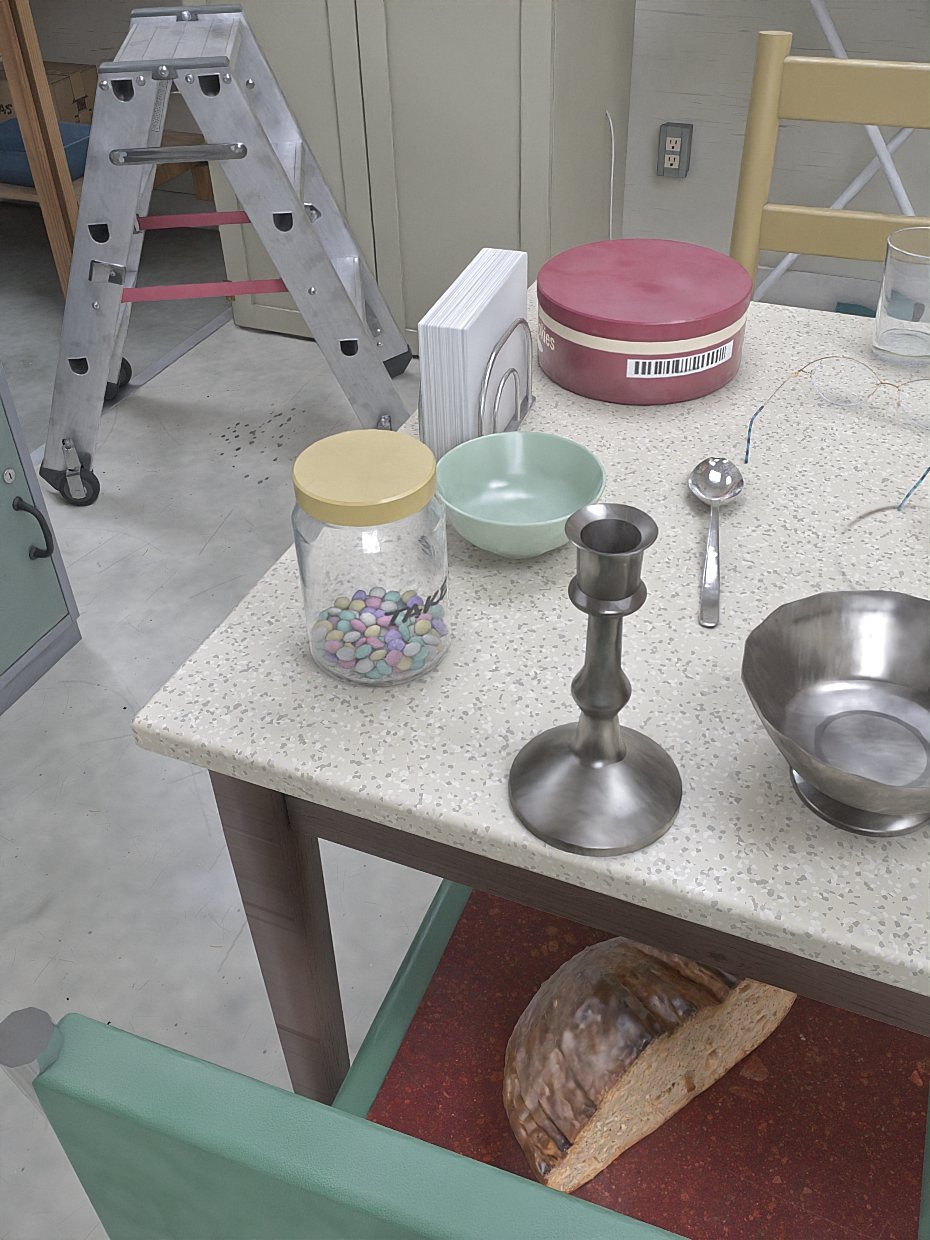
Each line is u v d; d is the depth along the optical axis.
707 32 2.541
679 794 0.609
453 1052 0.816
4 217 3.506
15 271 3.166
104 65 1.783
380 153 2.400
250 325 2.807
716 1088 0.789
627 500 0.845
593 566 0.513
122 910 1.474
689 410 0.947
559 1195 0.358
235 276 2.737
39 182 2.682
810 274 2.757
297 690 0.692
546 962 0.871
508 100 2.235
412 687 0.692
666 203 2.803
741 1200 0.731
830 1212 0.723
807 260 2.751
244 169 1.895
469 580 0.774
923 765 0.598
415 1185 0.361
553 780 0.599
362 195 2.475
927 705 0.627
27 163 2.807
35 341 2.811
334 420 2.461
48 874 1.522
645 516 0.523
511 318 0.881
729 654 0.707
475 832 0.607
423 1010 0.842
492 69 2.212
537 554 0.792
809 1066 0.800
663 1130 0.767
